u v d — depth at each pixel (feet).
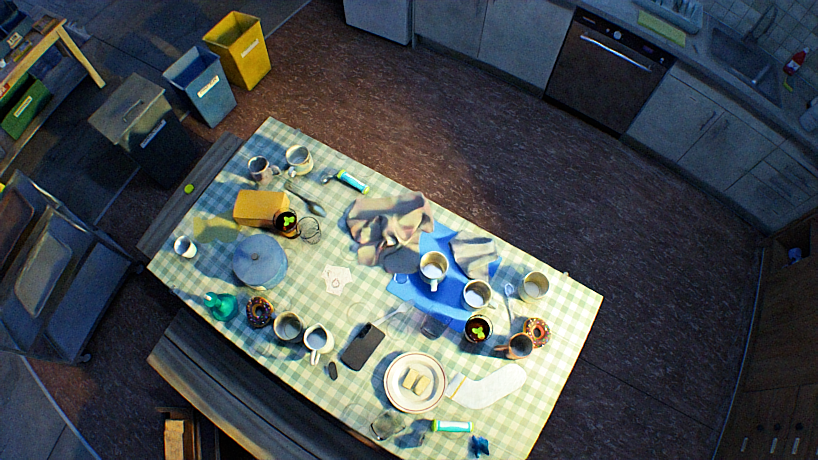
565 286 4.384
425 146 8.042
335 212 4.723
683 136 6.819
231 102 8.291
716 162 6.732
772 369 5.066
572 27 6.486
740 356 6.271
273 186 4.860
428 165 7.863
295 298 4.305
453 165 7.870
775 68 5.501
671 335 6.505
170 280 4.347
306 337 3.851
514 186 7.702
